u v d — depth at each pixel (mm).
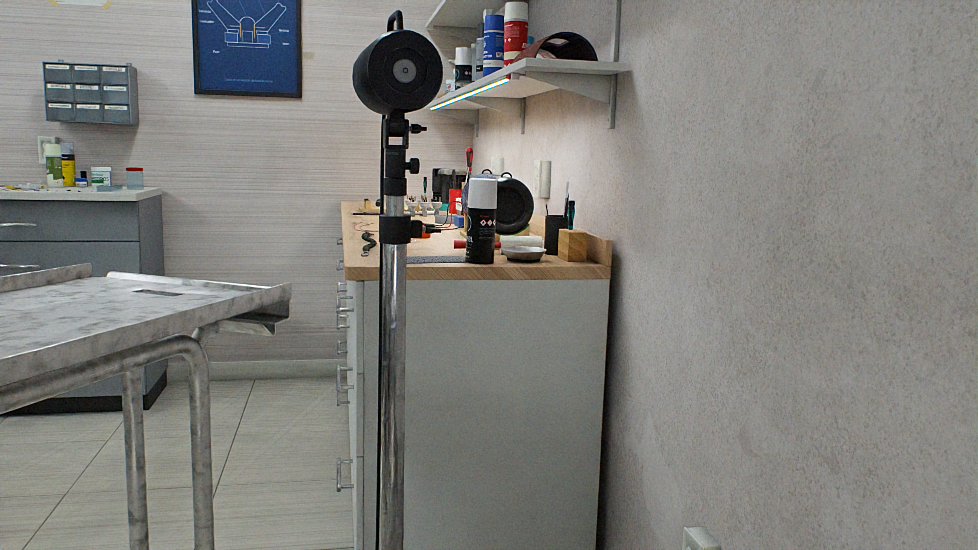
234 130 3423
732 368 1250
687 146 1408
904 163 869
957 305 795
